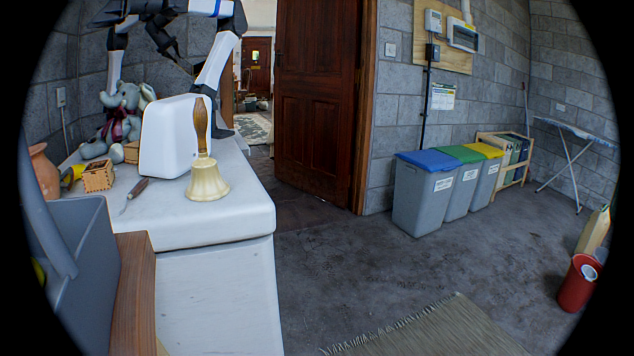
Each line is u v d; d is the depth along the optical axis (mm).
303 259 1559
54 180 309
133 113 632
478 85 2170
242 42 7657
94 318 111
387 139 1891
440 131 2112
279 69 2246
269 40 7990
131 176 484
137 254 230
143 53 1064
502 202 2253
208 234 389
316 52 1945
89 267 128
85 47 880
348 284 1369
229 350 497
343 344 998
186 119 467
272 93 8626
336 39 1784
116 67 835
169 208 382
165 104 421
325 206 2181
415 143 2025
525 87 2654
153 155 447
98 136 602
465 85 2085
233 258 422
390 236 1799
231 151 655
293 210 2101
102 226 169
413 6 1599
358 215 2053
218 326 459
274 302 502
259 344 526
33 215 77
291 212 2072
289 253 1606
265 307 490
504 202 2251
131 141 572
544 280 1184
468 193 1924
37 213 80
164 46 761
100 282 141
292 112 2269
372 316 1152
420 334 1015
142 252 235
